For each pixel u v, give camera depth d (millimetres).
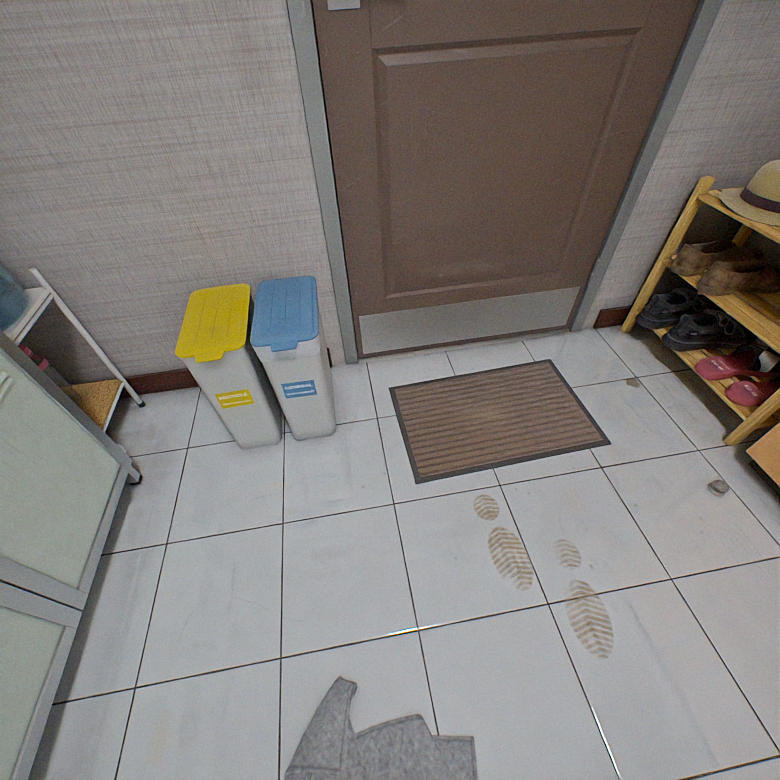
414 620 849
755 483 1030
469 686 768
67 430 849
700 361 1158
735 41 879
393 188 994
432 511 1016
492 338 1450
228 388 968
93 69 740
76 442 870
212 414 1275
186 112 811
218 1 702
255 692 776
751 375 1144
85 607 896
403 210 1040
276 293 1010
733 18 847
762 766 676
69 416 861
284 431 1215
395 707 751
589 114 942
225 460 1152
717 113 987
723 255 1134
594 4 792
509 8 775
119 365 1258
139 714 760
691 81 924
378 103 860
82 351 1196
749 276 1055
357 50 784
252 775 696
